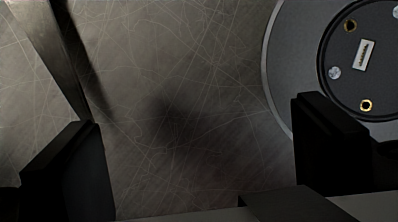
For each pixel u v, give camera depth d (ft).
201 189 0.558
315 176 0.330
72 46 0.515
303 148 0.362
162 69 0.521
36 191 0.281
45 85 0.527
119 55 0.517
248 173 0.552
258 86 0.525
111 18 0.507
